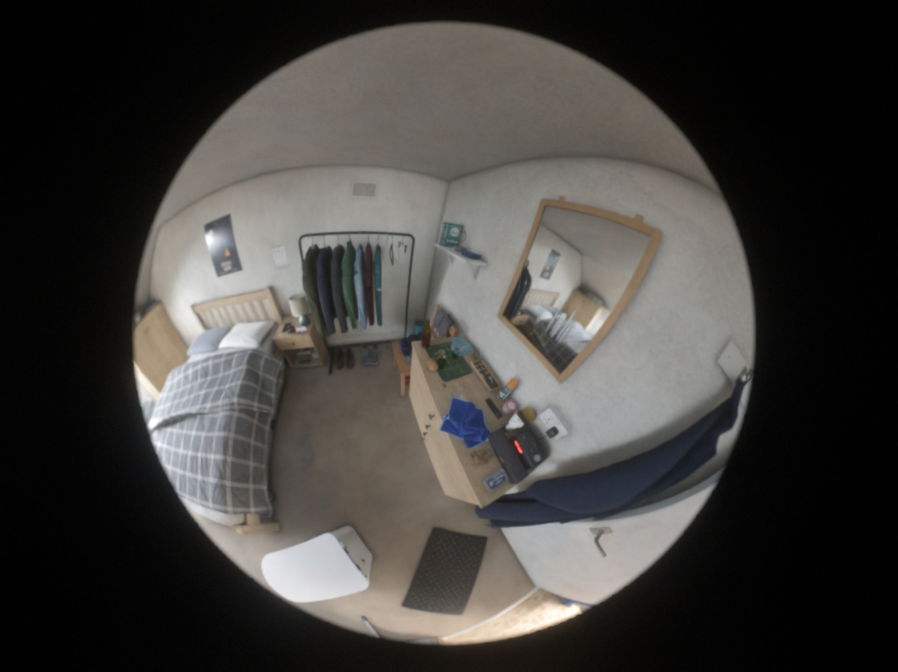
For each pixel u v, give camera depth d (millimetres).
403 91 147
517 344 778
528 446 549
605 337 384
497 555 471
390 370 1776
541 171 437
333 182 803
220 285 668
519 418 600
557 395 567
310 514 479
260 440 561
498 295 870
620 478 166
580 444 436
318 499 599
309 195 776
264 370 800
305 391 1259
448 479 724
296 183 650
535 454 520
